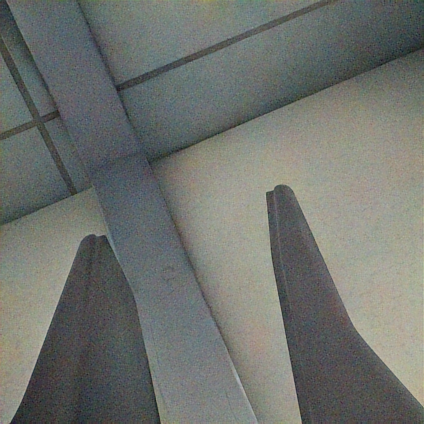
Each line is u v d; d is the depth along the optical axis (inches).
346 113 14.66
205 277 12.86
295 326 4.49
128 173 14.44
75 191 15.27
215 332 11.60
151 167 14.99
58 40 13.61
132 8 14.09
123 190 14.17
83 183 15.24
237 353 11.73
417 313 11.43
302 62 15.23
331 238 12.75
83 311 4.95
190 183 14.43
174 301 12.18
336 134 14.35
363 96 14.86
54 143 14.78
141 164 14.52
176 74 14.77
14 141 14.60
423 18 15.42
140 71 14.59
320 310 4.51
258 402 11.10
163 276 12.57
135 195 14.00
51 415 4.49
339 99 14.97
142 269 12.78
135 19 14.18
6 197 15.01
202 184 14.33
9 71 14.06
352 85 15.15
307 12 14.84
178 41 14.52
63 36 13.60
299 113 14.98
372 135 14.10
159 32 14.37
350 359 4.25
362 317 11.61
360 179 13.46
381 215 12.82
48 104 14.46
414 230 12.45
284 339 11.69
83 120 14.29
